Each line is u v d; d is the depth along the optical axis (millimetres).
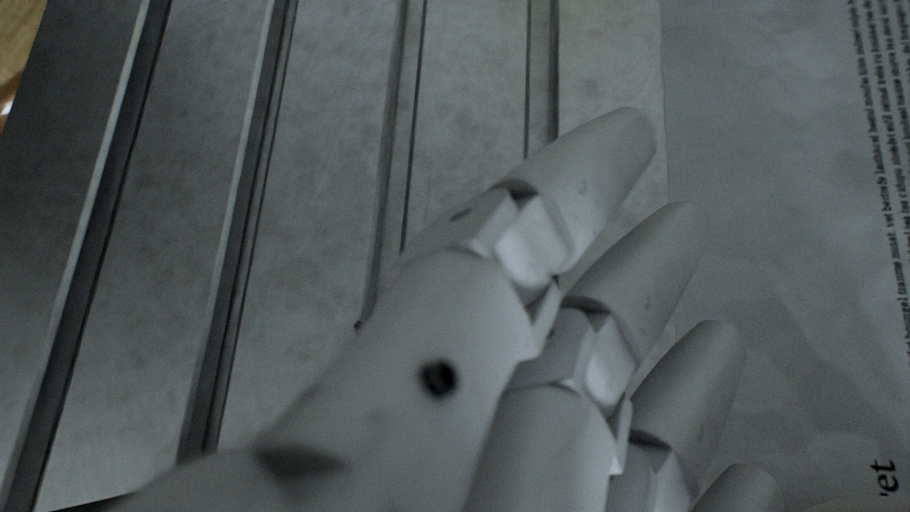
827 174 162
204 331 157
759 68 174
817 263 154
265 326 156
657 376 83
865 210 158
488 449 56
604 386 66
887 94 169
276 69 197
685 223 86
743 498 82
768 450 140
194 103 180
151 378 153
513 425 56
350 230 164
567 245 64
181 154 175
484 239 51
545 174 64
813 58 174
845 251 154
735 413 143
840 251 155
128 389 152
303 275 160
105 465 147
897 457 138
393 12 188
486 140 171
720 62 175
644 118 79
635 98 173
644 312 73
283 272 161
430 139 172
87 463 147
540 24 198
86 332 158
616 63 177
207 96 181
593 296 72
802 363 146
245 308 158
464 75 179
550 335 68
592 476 54
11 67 510
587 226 65
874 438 139
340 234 164
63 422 151
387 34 185
